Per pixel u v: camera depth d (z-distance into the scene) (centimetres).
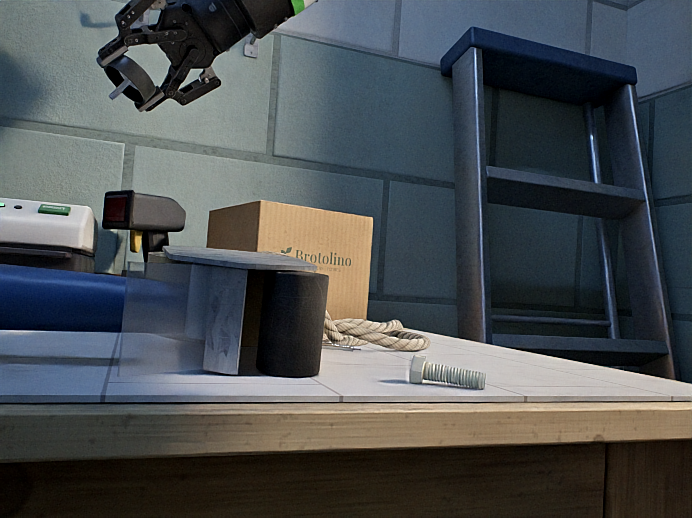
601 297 124.0
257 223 69.8
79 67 90.2
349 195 105.0
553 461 30.8
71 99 89.7
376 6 107.9
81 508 23.0
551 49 107.0
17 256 66.9
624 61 128.0
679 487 34.3
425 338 49.4
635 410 29.5
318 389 26.5
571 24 123.4
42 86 88.4
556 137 121.1
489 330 89.8
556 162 120.9
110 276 29.8
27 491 22.4
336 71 104.8
